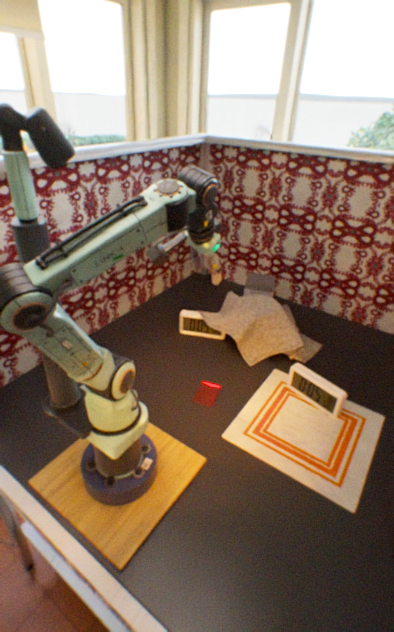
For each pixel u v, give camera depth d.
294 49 1.618
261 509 0.758
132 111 2.019
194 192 0.464
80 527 0.707
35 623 1.240
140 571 0.654
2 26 1.271
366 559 0.682
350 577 0.656
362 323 1.393
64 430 0.920
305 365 1.170
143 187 1.270
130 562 0.665
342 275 1.363
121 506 0.745
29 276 0.402
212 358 1.189
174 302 1.498
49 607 1.278
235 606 0.614
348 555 0.687
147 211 0.431
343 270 1.353
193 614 0.603
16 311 0.384
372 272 1.294
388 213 1.188
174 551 0.684
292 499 0.779
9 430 0.914
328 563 0.674
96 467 0.769
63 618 1.253
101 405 0.658
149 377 1.101
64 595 1.309
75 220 1.076
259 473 0.831
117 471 0.742
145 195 0.445
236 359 1.188
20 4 1.302
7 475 0.811
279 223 1.428
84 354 0.534
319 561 0.677
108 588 0.633
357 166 1.185
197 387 1.070
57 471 0.810
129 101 1.980
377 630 0.593
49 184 0.967
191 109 2.027
